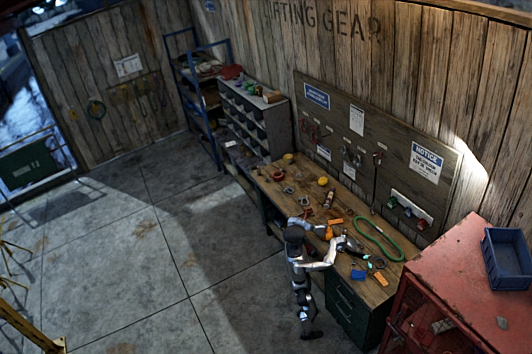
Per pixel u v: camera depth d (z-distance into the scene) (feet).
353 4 6.043
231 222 13.039
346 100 7.551
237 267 11.228
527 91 3.703
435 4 4.431
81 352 8.906
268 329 9.225
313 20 7.456
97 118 16.164
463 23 4.159
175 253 12.055
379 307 6.424
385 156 7.105
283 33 8.962
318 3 6.990
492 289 4.082
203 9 14.209
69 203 15.492
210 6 13.197
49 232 13.833
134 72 16.350
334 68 7.604
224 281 10.811
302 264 6.520
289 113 10.557
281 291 10.244
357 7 5.987
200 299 10.322
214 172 15.907
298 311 9.405
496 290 4.106
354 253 7.379
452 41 4.484
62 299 10.662
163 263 11.716
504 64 3.861
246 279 10.780
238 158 12.435
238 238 12.311
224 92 13.559
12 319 7.346
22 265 12.223
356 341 8.029
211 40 15.006
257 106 10.197
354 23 6.283
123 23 14.752
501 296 4.011
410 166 6.478
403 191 7.004
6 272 11.939
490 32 3.835
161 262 11.764
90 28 14.007
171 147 18.451
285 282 10.501
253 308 9.861
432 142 5.664
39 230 14.037
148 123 18.267
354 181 8.722
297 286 7.499
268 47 10.157
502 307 3.876
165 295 10.562
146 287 10.894
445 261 4.693
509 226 4.800
